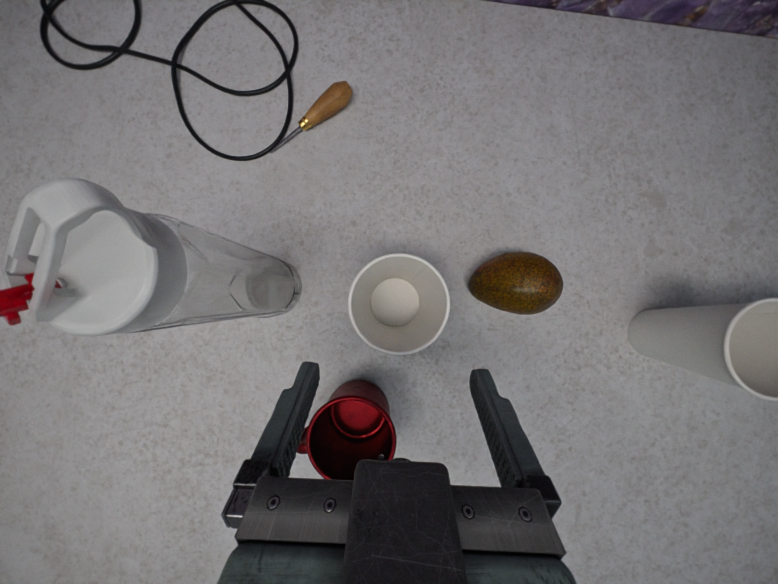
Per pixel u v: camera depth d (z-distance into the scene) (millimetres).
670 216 351
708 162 353
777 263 349
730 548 341
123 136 353
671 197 351
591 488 342
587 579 340
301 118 339
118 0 357
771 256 350
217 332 347
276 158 352
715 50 356
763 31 351
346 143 353
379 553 70
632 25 357
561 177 352
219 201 351
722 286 349
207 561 340
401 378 346
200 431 344
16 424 344
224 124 353
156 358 346
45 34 353
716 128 354
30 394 345
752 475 343
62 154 352
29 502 341
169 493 342
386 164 352
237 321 347
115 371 346
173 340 347
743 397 345
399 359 346
